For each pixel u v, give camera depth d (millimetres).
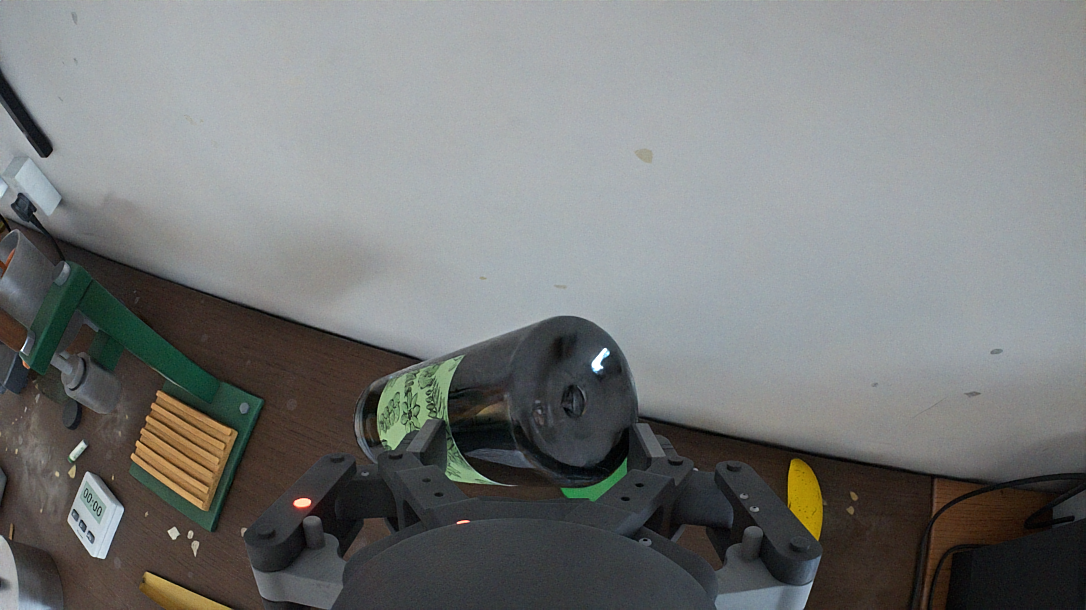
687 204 204
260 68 189
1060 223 123
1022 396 230
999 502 357
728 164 178
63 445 413
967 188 138
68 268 246
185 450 403
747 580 98
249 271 416
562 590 54
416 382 228
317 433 433
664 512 128
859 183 161
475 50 163
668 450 173
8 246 345
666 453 171
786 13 117
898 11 99
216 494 393
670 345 315
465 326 378
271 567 93
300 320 492
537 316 331
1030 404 234
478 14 149
